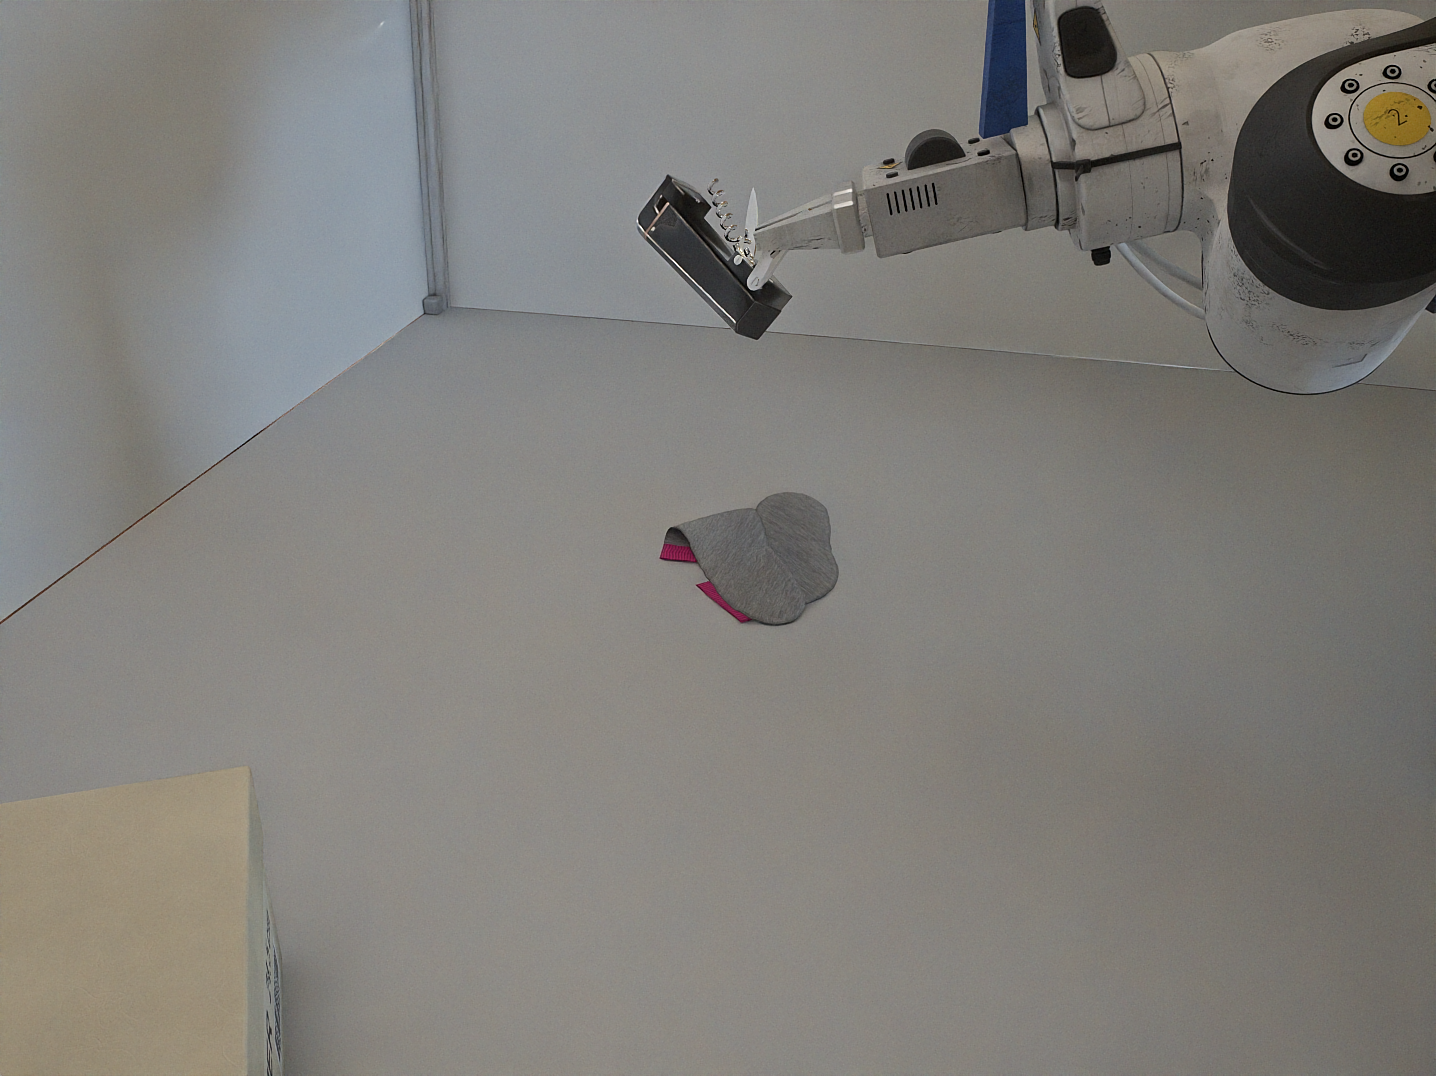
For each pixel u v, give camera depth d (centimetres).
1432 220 41.6
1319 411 118.6
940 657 74.1
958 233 57.1
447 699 68.2
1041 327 130.7
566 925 52.7
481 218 135.7
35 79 71.5
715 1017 48.4
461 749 64.0
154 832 41.9
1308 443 110.3
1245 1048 47.6
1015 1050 47.3
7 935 37.2
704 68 124.4
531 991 49.3
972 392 119.6
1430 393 125.4
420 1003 48.4
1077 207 56.5
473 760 63.2
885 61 121.2
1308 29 52.8
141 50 81.4
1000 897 55.2
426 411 109.5
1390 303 45.4
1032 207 57.0
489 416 108.9
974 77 120.4
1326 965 51.8
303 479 94.9
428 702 67.8
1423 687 72.7
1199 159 53.5
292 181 104.5
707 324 136.9
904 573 84.0
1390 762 65.5
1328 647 76.7
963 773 63.6
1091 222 55.8
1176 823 60.4
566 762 63.3
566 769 62.8
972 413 114.1
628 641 74.6
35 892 39.0
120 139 80.3
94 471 81.6
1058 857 57.8
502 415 109.2
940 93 121.7
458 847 57.0
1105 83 53.3
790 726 67.0
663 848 57.5
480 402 112.1
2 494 72.8
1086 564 86.3
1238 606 81.3
